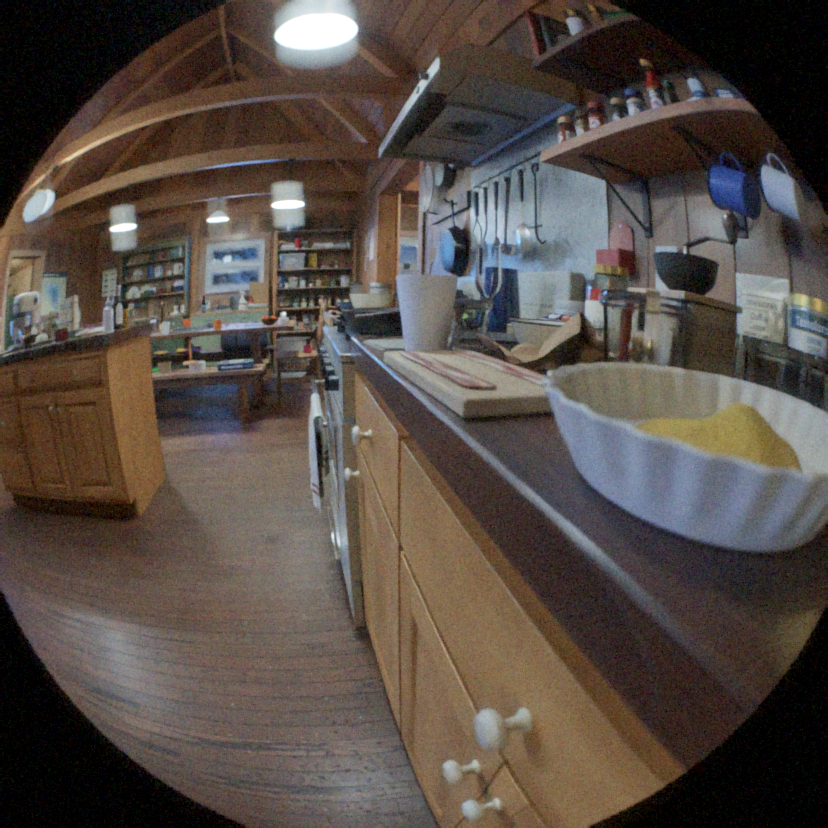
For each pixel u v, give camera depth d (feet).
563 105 3.169
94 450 4.863
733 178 1.229
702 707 0.226
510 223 4.800
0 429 4.027
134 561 4.453
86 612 3.111
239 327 11.698
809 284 1.253
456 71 2.624
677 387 1.023
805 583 0.278
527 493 0.655
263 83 6.290
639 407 1.017
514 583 0.787
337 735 2.539
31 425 4.346
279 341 16.869
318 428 3.591
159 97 10.802
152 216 16.644
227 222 18.055
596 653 0.439
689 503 0.435
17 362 4.035
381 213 13.454
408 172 10.446
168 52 7.196
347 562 3.790
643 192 2.539
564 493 0.640
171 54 7.635
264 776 1.880
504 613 0.773
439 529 1.195
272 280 19.553
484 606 0.875
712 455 0.378
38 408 4.375
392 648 2.209
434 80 2.936
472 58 2.601
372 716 2.806
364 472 2.790
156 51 6.090
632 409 1.014
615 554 0.463
